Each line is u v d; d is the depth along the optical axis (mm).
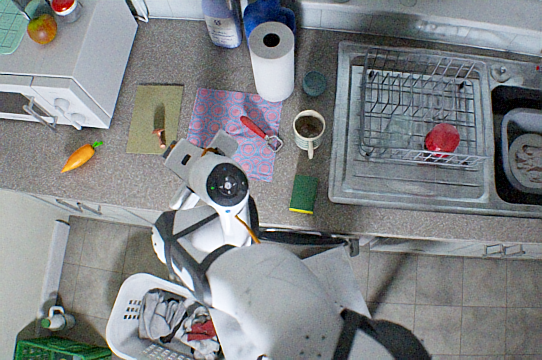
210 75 1262
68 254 1932
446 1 1192
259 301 454
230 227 707
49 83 950
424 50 1302
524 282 1929
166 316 1738
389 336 437
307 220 1124
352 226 1121
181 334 1826
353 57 1291
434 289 1920
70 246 1946
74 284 1885
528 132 1382
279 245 1979
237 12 1178
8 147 1172
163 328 1708
